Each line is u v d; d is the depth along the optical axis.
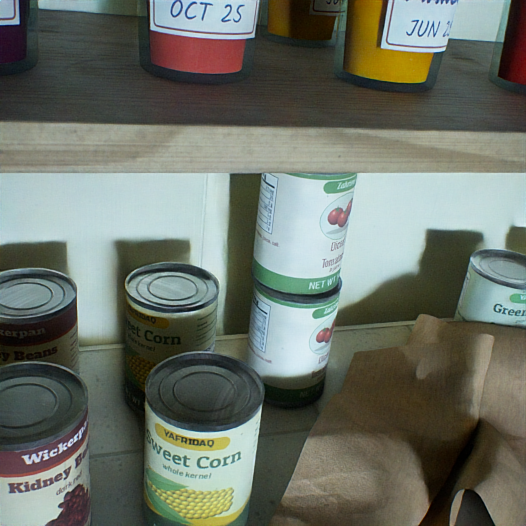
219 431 0.384
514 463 0.489
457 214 0.699
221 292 0.659
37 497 0.374
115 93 0.278
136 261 0.615
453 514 0.443
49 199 0.563
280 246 0.505
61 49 0.351
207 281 0.541
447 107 0.323
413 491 0.457
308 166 0.270
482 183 0.689
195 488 0.402
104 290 0.620
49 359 0.484
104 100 0.266
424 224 0.693
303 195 0.482
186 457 0.391
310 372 0.563
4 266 0.580
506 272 0.617
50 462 0.368
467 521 0.480
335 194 0.486
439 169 0.290
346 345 0.671
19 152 0.234
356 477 0.464
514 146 0.296
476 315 0.620
